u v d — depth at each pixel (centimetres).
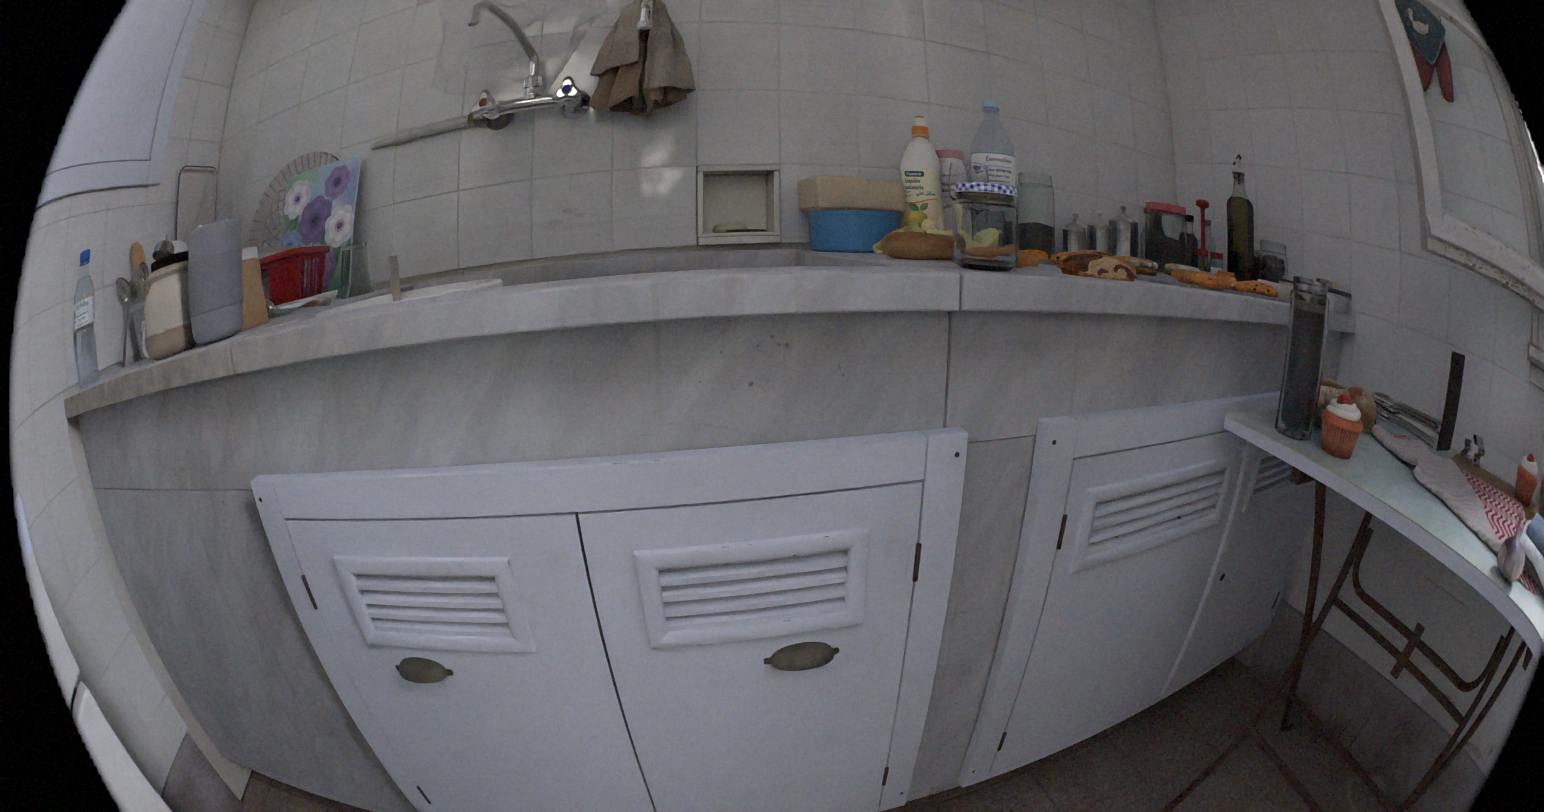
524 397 48.2
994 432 59.6
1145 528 68.5
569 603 52.0
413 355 44.4
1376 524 66.9
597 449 51.0
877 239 94.2
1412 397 57.3
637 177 97.6
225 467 40.0
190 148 51.7
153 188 41.7
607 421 50.6
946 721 72.6
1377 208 59.1
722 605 55.4
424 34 76.3
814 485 54.1
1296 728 74.8
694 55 92.7
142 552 35.7
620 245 100.5
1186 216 108.7
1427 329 51.1
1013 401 59.1
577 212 96.9
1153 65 112.4
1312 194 77.8
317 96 72.3
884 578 59.0
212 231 32.8
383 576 47.1
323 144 76.7
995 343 56.7
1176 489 67.5
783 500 53.8
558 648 53.1
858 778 69.1
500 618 50.5
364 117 78.3
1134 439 62.6
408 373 44.7
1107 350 60.5
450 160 87.3
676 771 61.6
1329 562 80.3
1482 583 14.7
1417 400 55.8
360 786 55.5
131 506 33.8
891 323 54.0
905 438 55.0
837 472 54.3
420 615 48.3
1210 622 82.9
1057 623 68.5
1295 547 88.2
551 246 97.5
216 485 39.9
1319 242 79.4
